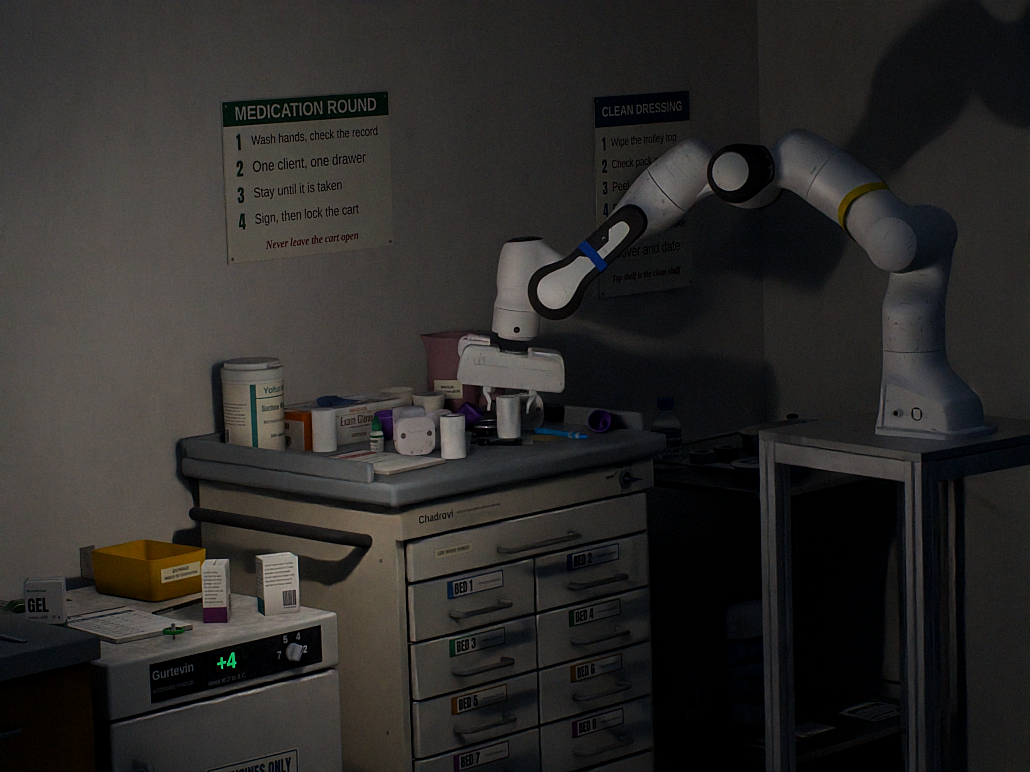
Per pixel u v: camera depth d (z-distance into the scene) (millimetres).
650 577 5611
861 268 6376
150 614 4917
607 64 6174
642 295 6301
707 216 6432
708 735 6095
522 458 5226
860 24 6302
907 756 5554
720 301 6482
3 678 4430
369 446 5423
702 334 6447
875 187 5155
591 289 5400
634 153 6242
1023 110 6029
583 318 6176
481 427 5550
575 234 6141
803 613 6608
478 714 5187
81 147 5230
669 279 6348
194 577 5108
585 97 6134
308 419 5390
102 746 4630
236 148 5472
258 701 4818
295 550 5232
